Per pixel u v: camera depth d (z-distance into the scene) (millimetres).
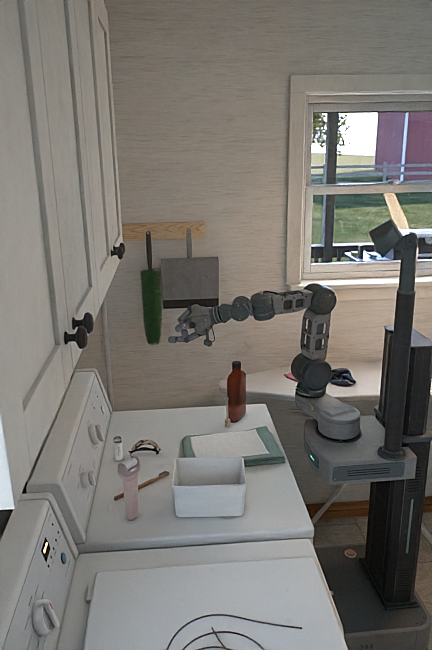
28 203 677
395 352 1648
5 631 928
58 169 831
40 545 1154
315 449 1800
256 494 1559
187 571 1246
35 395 642
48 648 1057
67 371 836
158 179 2335
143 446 1824
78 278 1017
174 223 2377
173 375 2604
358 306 2573
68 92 993
